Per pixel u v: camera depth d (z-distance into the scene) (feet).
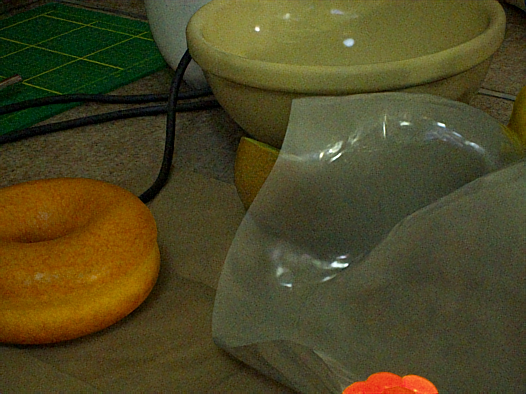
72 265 1.505
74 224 1.642
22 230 1.649
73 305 1.513
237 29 2.123
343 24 2.204
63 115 2.297
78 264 1.507
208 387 1.457
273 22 2.175
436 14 2.127
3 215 1.639
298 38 2.194
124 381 1.479
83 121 2.234
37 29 2.772
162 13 2.259
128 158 2.094
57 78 2.463
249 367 1.490
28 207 1.664
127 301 1.558
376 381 0.916
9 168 2.090
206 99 2.322
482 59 1.828
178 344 1.548
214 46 2.048
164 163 1.996
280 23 2.182
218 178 1.996
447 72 1.782
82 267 1.507
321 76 1.748
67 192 1.674
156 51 2.573
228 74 1.826
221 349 1.529
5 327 1.515
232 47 2.105
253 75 1.792
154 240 1.609
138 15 2.843
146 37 2.663
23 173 2.067
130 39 2.658
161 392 1.453
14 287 1.492
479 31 2.010
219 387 1.455
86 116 2.241
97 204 1.631
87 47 2.629
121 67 2.497
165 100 2.323
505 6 2.723
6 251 1.521
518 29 2.575
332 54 2.200
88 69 2.500
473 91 1.893
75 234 1.552
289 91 1.778
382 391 0.907
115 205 1.617
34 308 1.502
